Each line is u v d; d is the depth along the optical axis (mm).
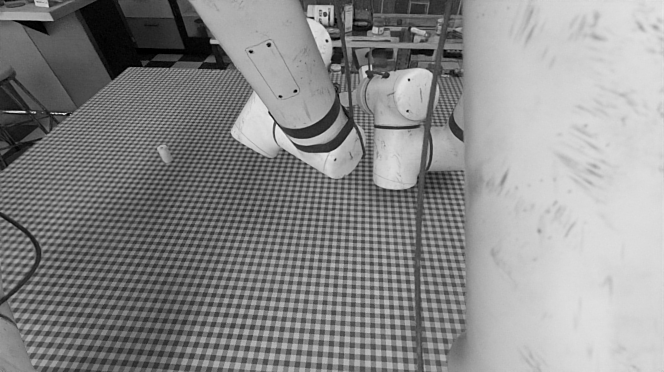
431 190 788
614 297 149
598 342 153
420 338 266
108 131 969
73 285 606
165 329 548
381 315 565
